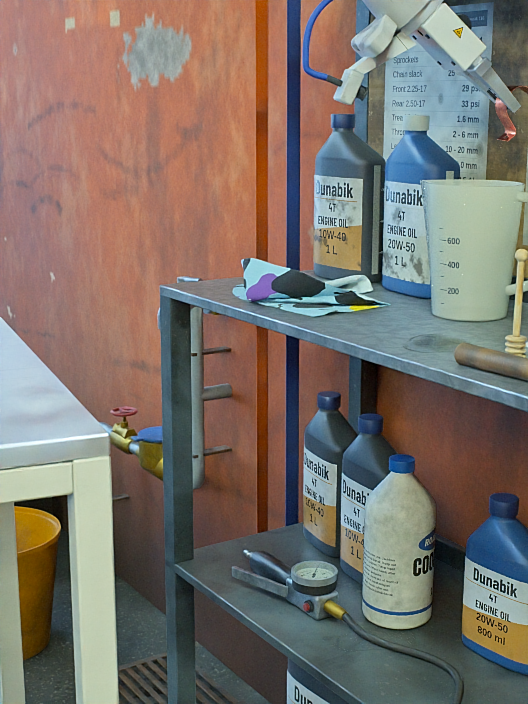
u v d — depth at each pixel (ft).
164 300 4.802
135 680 7.130
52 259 9.069
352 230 4.800
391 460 4.359
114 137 7.779
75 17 8.102
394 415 5.437
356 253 4.810
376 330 3.875
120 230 7.880
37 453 2.294
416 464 5.336
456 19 3.722
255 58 5.662
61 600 8.277
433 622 4.475
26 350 3.126
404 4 3.697
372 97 5.107
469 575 4.188
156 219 7.376
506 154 4.427
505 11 4.335
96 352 8.520
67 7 8.203
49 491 2.327
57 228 8.894
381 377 5.489
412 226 4.473
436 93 4.732
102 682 2.469
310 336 3.871
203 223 6.837
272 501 6.535
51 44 8.547
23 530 7.870
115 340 8.186
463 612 4.256
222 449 6.847
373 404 5.523
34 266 9.445
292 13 5.389
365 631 4.292
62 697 6.922
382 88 5.038
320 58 5.597
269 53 5.986
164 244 7.321
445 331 3.861
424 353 3.522
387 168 4.597
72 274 8.742
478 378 3.205
